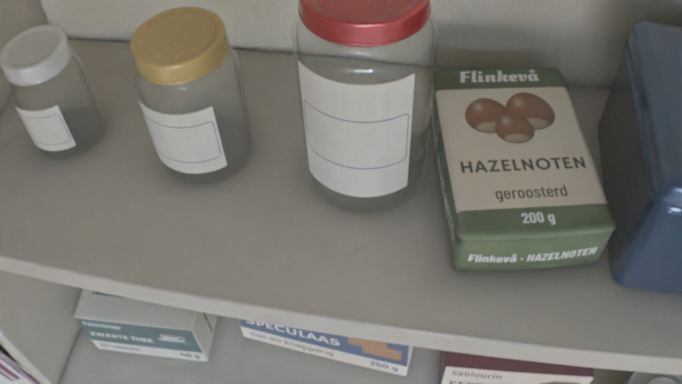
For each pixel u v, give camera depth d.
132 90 0.515
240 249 0.410
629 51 0.395
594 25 0.460
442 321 0.372
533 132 0.406
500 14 0.471
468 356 0.565
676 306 0.368
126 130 0.485
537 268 0.388
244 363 0.652
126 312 0.611
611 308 0.371
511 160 0.392
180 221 0.426
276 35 0.529
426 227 0.416
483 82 0.439
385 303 0.382
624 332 0.360
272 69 0.524
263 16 0.516
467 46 0.500
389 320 0.374
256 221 0.424
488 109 0.421
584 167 0.386
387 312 0.378
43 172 0.460
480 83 0.438
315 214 0.426
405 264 0.399
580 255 0.375
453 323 0.371
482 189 0.378
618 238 0.376
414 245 0.408
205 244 0.414
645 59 0.369
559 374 0.548
